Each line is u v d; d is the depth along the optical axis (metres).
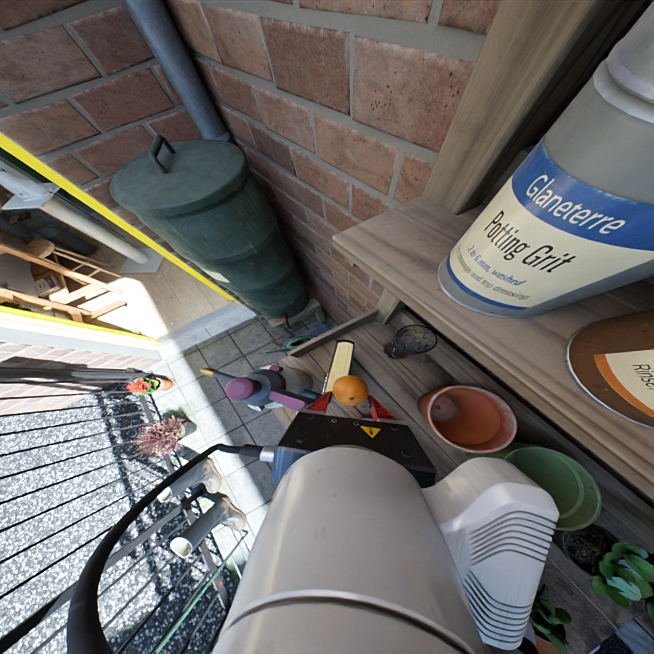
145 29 0.370
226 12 0.287
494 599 0.069
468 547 0.068
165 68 0.418
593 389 0.113
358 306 0.787
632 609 0.327
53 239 1.868
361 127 0.253
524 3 0.091
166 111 0.503
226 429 1.316
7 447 1.424
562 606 0.336
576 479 0.316
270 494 1.156
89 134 0.478
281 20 0.236
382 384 0.501
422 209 0.188
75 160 0.503
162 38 0.381
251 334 1.566
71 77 0.407
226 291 1.203
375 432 0.135
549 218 0.076
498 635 0.068
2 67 0.368
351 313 0.952
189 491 1.205
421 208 0.189
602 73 0.058
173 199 0.410
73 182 0.533
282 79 0.293
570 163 0.065
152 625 1.000
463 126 0.137
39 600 1.082
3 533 1.221
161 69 0.447
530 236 0.084
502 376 0.136
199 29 0.357
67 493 1.270
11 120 0.417
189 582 1.047
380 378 0.507
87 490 1.265
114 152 0.521
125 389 1.502
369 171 0.290
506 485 0.068
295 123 0.338
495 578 0.067
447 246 0.169
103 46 0.394
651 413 0.097
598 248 0.074
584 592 0.339
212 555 1.080
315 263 0.840
